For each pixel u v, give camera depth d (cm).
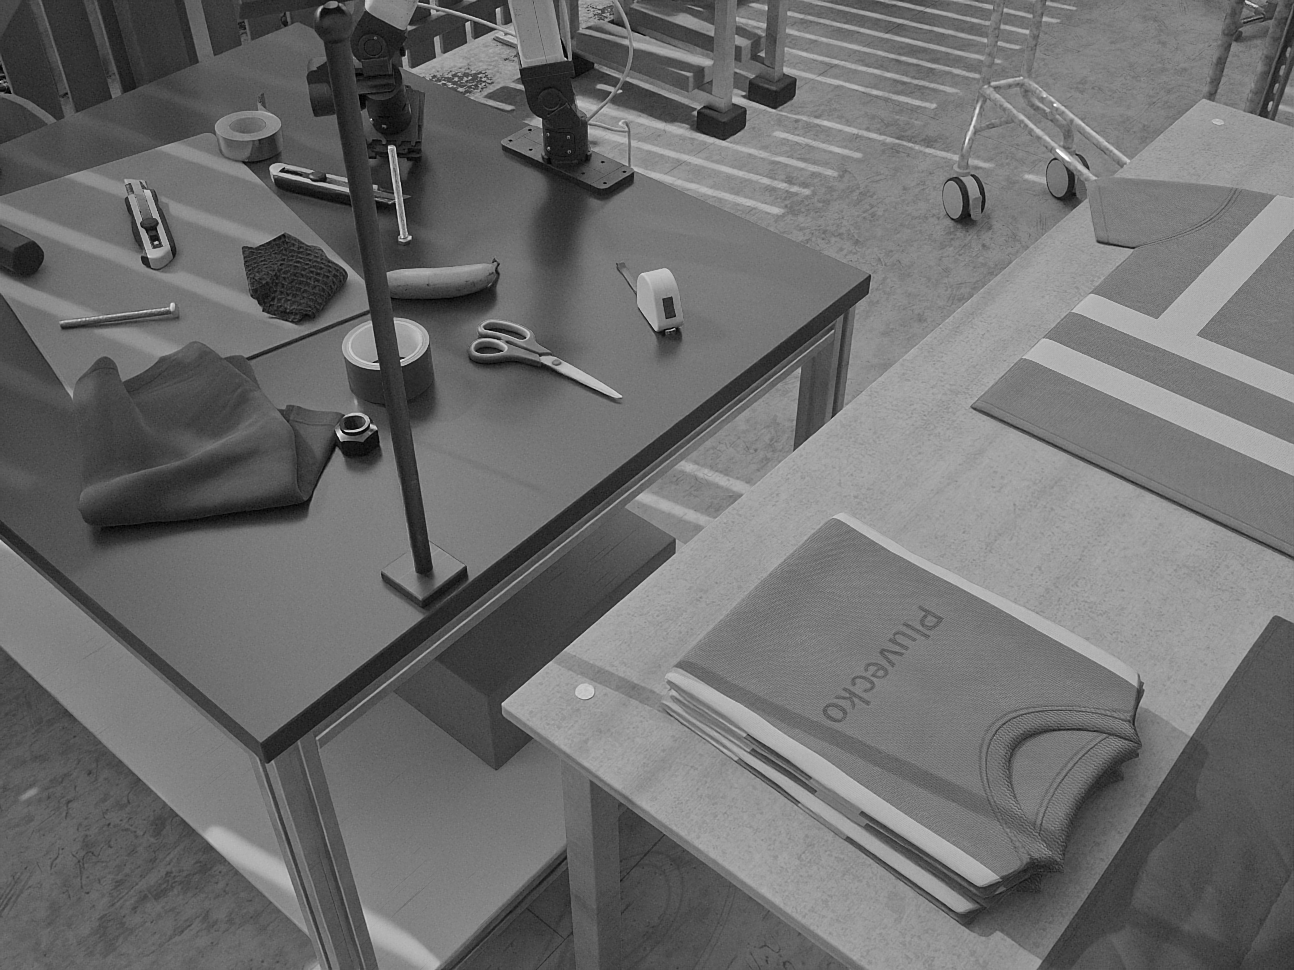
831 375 175.9
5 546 217.9
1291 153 197.1
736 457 268.8
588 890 144.3
